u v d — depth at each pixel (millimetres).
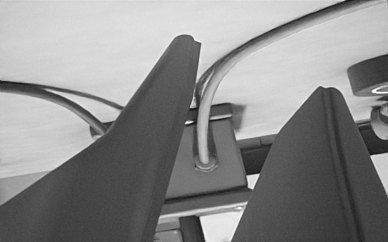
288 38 386
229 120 554
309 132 100
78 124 546
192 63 95
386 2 347
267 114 653
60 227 64
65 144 636
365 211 83
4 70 358
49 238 63
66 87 417
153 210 71
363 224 81
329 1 330
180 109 86
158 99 85
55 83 403
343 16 360
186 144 551
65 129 559
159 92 86
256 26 352
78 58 358
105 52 355
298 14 343
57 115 497
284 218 95
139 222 68
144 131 79
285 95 566
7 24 289
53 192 67
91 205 68
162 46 361
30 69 364
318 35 390
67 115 503
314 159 94
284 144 106
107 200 69
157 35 340
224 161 548
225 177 546
